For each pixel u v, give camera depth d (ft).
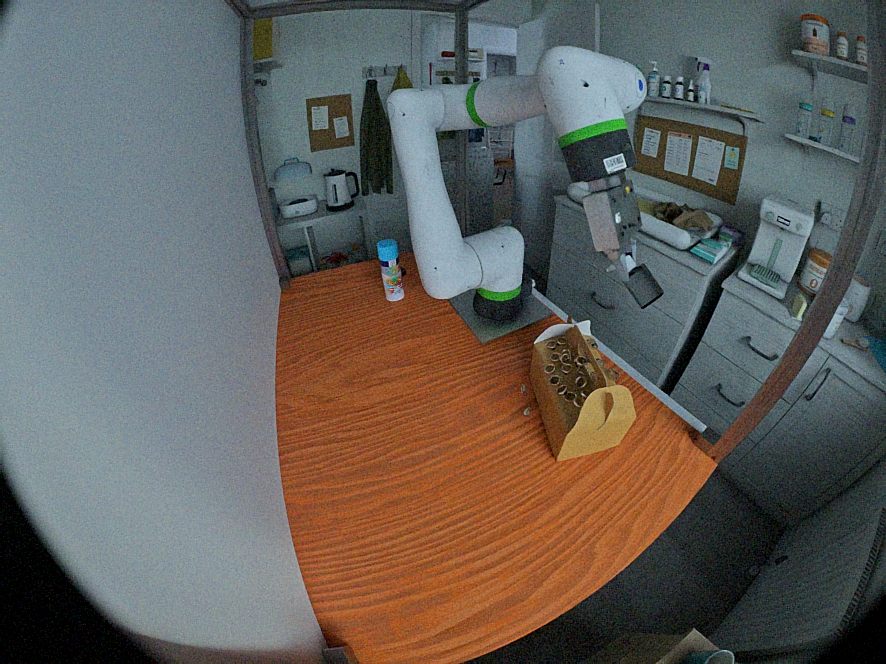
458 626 0.635
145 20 0.521
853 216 0.636
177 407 0.658
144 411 0.458
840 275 0.728
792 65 2.230
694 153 4.093
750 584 0.994
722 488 2.557
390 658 0.402
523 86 1.891
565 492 1.376
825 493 1.103
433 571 0.931
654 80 3.941
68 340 0.223
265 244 2.897
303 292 3.198
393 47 5.621
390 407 1.957
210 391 0.969
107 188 0.485
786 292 2.470
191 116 1.208
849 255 0.681
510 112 2.070
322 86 5.272
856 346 1.402
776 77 2.519
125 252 0.581
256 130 2.551
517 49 7.130
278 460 1.381
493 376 2.273
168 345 0.750
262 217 2.909
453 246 2.288
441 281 2.278
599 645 1.025
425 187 2.205
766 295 2.476
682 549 1.944
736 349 2.692
